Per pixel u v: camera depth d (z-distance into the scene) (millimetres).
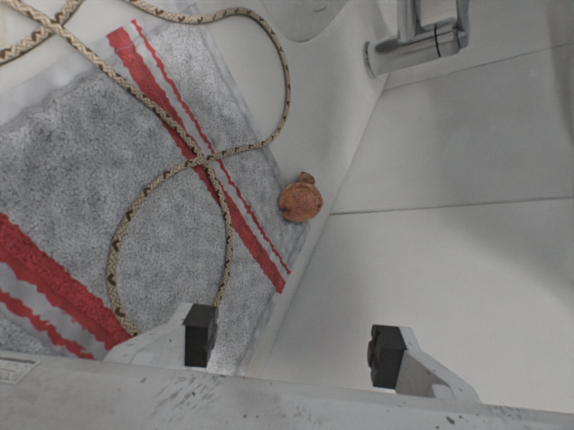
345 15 500
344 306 330
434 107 515
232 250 273
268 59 342
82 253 188
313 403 94
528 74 479
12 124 165
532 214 319
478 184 372
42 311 171
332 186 437
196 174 255
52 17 183
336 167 448
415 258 337
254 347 295
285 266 338
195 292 248
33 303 168
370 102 559
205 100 266
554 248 288
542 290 268
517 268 289
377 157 483
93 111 197
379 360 136
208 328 134
